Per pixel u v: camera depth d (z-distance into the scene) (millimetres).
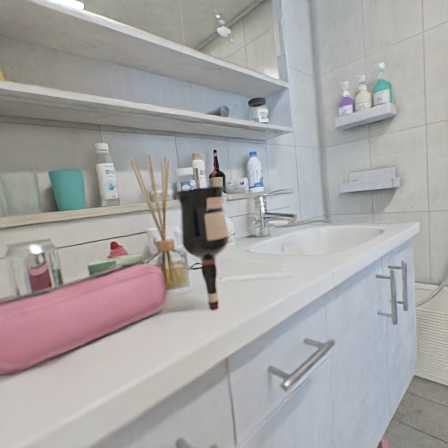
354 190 1436
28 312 274
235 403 353
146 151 889
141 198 879
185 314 373
